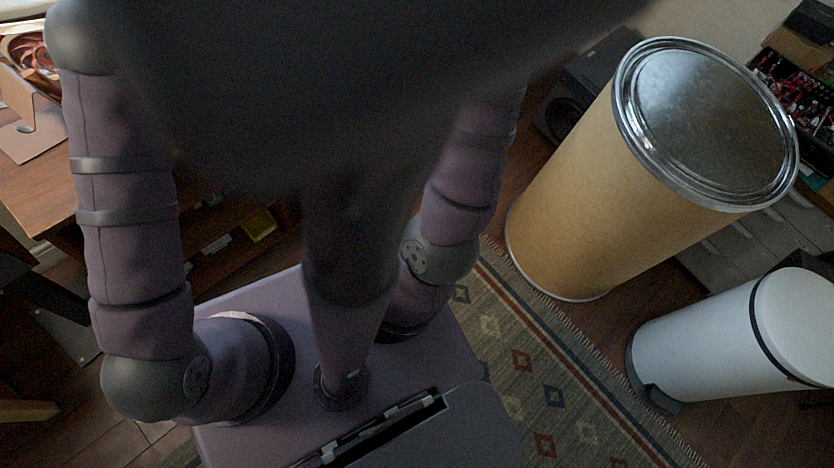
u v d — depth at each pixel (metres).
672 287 2.094
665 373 1.719
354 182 0.113
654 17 2.163
